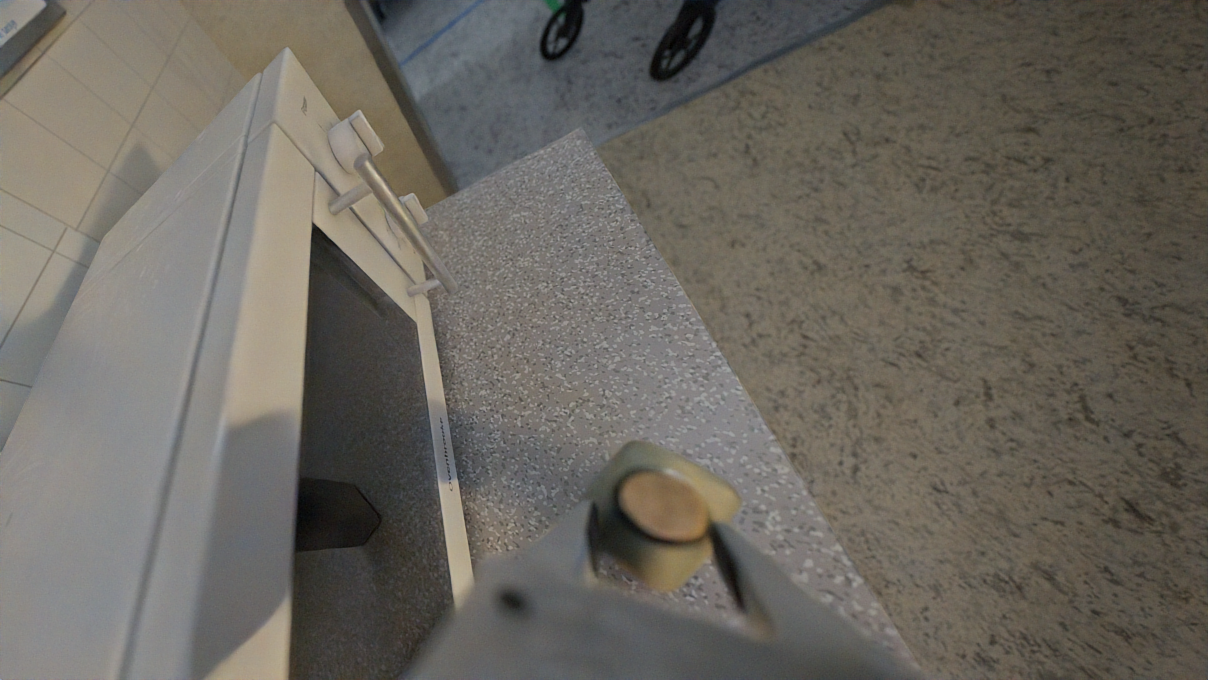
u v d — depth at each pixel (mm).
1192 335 547
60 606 135
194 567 100
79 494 167
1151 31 675
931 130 801
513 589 69
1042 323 627
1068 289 624
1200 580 482
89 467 173
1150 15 683
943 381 665
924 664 574
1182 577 489
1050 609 532
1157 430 536
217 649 96
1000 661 540
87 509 155
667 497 100
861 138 868
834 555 180
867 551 645
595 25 1539
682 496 99
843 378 740
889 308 739
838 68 951
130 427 161
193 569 100
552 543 114
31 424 288
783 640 55
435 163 1312
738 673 50
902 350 708
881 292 754
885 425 685
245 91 285
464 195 440
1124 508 529
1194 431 520
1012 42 778
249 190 193
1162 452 528
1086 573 527
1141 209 612
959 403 646
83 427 203
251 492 121
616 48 1423
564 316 308
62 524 166
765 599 83
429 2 2620
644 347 264
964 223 722
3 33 520
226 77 993
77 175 555
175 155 742
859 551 650
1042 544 554
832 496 691
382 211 344
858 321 757
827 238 836
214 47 987
